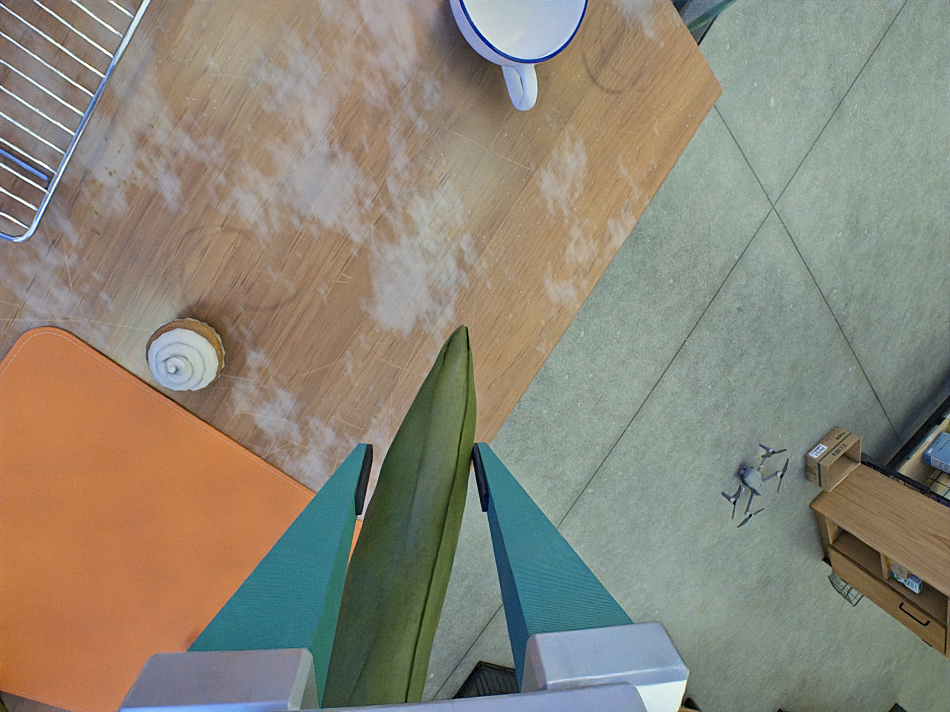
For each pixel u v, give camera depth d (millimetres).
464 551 1665
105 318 318
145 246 314
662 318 1661
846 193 1821
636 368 1688
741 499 2202
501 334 437
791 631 2907
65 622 369
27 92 266
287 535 106
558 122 393
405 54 335
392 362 407
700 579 2291
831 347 2098
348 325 383
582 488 1778
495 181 390
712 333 1777
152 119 293
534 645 77
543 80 377
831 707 3711
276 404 381
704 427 1931
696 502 2073
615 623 85
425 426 152
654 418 1802
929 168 1975
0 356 301
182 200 313
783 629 2851
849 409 2324
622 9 381
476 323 424
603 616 87
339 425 407
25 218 284
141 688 65
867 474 2389
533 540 110
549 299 443
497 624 1850
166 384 301
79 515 348
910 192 1975
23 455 322
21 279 293
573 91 389
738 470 2117
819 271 1903
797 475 2328
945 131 1940
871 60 1654
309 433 399
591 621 85
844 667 3514
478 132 372
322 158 338
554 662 74
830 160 1731
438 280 399
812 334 2014
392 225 371
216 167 315
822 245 1861
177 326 307
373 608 126
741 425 2021
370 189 357
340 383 396
